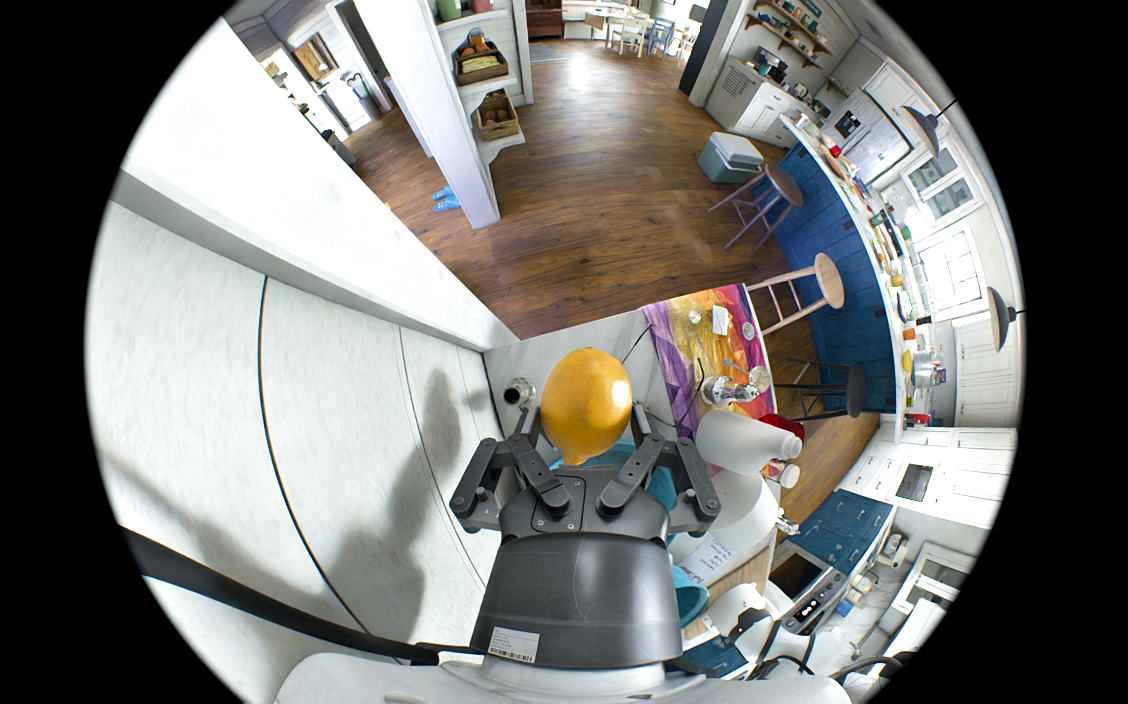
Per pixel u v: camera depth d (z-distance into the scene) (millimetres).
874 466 760
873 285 610
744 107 1159
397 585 69
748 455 232
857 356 846
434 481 155
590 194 1445
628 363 385
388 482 108
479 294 1361
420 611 69
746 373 374
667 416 373
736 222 1424
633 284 1358
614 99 1640
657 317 391
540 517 92
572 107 1608
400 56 261
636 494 100
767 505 228
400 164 1549
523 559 57
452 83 463
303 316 77
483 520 96
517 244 1399
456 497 101
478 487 109
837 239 812
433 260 224
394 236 149
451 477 182
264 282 53
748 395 265
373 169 1565
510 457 144
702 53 980
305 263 65
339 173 80
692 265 1373
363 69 900
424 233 1428
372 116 1618
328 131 1020
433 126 622
